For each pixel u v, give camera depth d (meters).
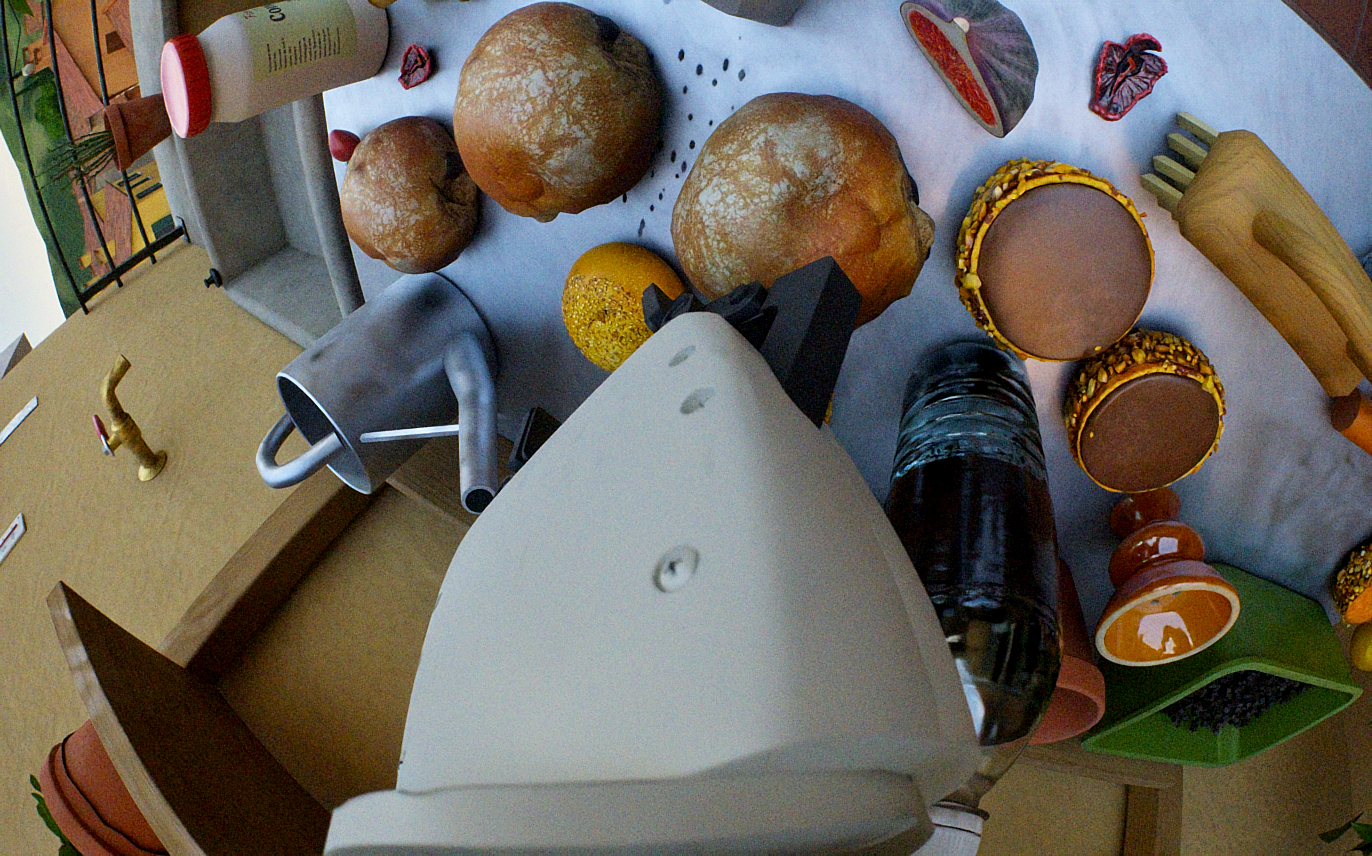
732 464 0.054
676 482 0.057
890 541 0.062
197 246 0.740
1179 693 0.170
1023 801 0.298
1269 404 0.140
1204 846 0.221
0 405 0.302
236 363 0.514
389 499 0.429
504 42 0.143
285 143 0.517
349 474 0.308
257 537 0.314
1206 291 0.135
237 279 0.588
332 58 0.176
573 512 0.067
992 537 0.121
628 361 0.109
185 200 0.640
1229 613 0.137
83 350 0.457
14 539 0.206
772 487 0.050
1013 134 0.143
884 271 0.156
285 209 0.619
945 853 0.076
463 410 0.234
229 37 0.116
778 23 0.142
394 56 0.210
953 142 0.156
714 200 0.154
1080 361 0.185
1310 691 0.146
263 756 0.215
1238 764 0.281
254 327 0.572
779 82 0.167
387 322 0.276
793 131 0.137
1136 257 0.126
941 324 0.206
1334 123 0.059
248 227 0.575
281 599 0.320
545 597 0.056
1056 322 0.153
